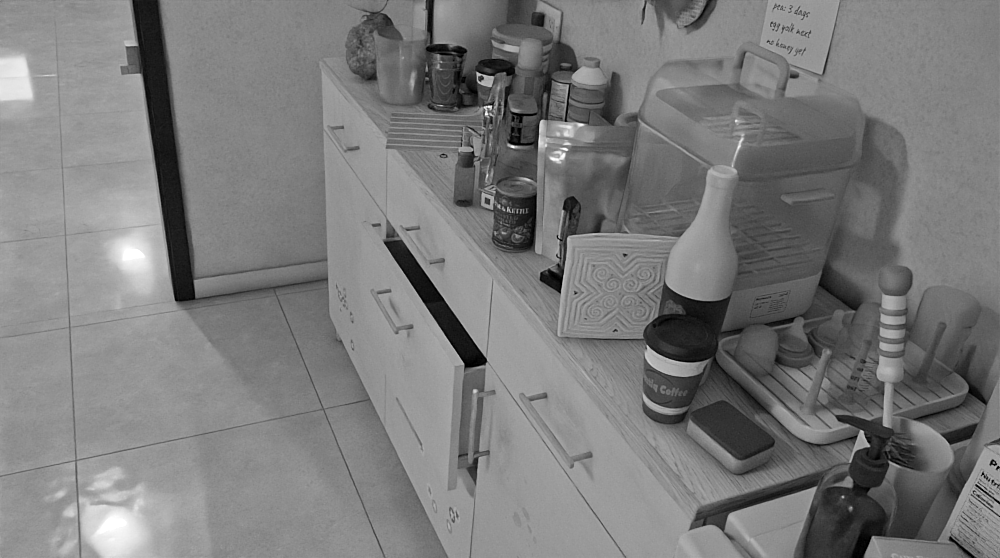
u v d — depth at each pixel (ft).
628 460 3.386
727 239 3.252
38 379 7.618
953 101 3.581
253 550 6.170
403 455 6.555
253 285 9.082
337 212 7.324
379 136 5.787
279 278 9.166
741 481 3.102
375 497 6.697
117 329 8.344
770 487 3.105
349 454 7.087
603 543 3.697
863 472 2.502
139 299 8.815
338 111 6.758
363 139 6.215
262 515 6.457
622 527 3.517
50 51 15.389
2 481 6.560
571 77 6.006
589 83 5.655
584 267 3.620
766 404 3.446
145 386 7.642
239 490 6.657
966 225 3.615
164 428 7.194
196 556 6.088
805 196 3.553
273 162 8.522
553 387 3.916
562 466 3.958
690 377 3.194
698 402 3.480
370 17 6.473
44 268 9.191
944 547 2.453
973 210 3.574
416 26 6.699
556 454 3.998
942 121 3.643
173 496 6.556
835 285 4.343
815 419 3.387
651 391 3.291
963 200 3.610
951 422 3.487
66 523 6.258
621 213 4.358
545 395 3.986
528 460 4.317
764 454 3.151
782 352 3.682
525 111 5.514
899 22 3.762
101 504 6.436
